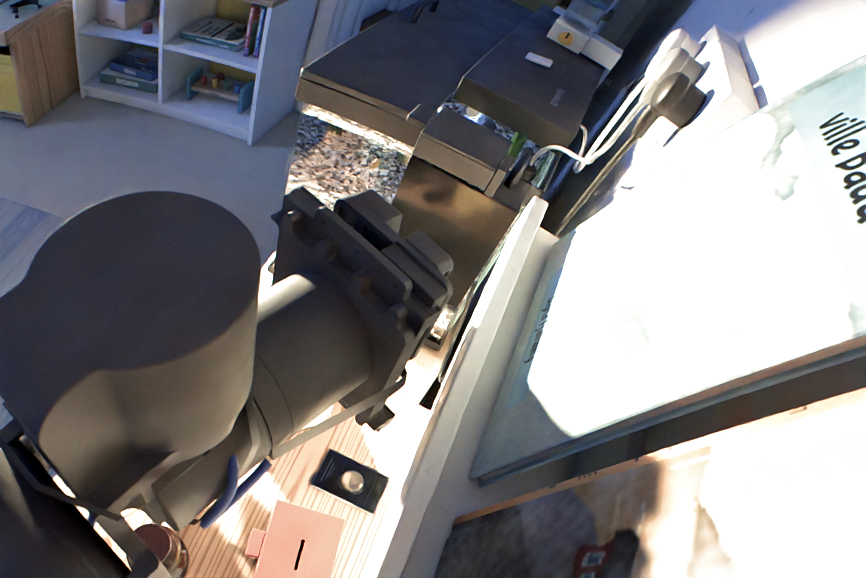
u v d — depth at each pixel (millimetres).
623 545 157
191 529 550
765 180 168
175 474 160
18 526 133
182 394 110
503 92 463
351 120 455
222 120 1456
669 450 157
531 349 279
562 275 293
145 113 1418
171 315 98
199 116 1433
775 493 118
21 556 131
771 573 111
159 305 97
